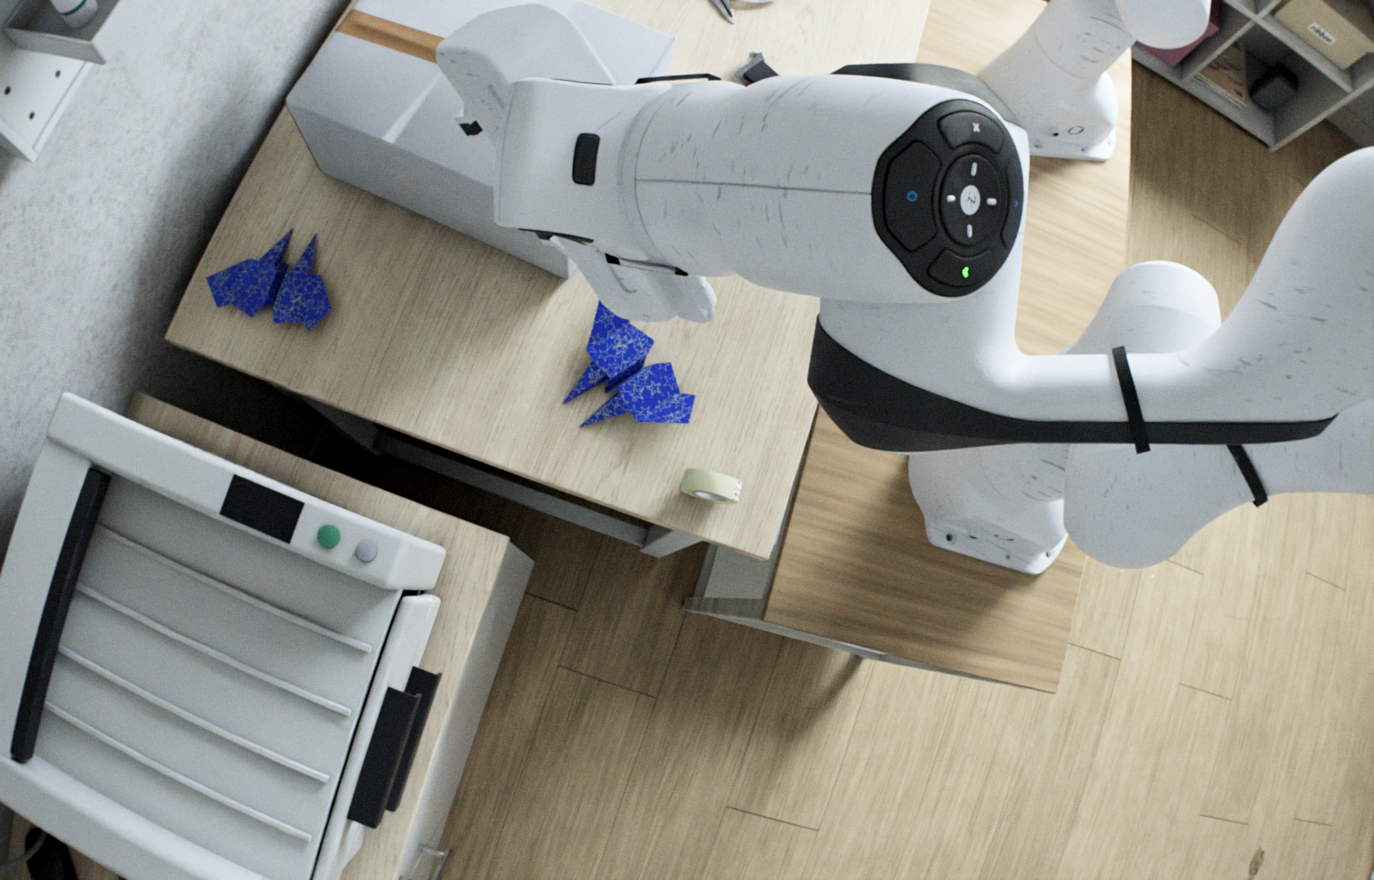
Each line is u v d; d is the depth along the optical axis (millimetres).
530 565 1317
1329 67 1564
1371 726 1691
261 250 779
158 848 522
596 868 1400
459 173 673
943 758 1521
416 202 777
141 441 572
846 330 365
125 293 694
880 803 1490
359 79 673
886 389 357
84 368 664
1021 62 918
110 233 634
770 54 899
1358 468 420
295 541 579
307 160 802
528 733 1427
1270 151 1945
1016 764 1539
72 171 545
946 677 1550
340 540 584
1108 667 1602
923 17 944
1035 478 694
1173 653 1630
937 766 1517
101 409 573
